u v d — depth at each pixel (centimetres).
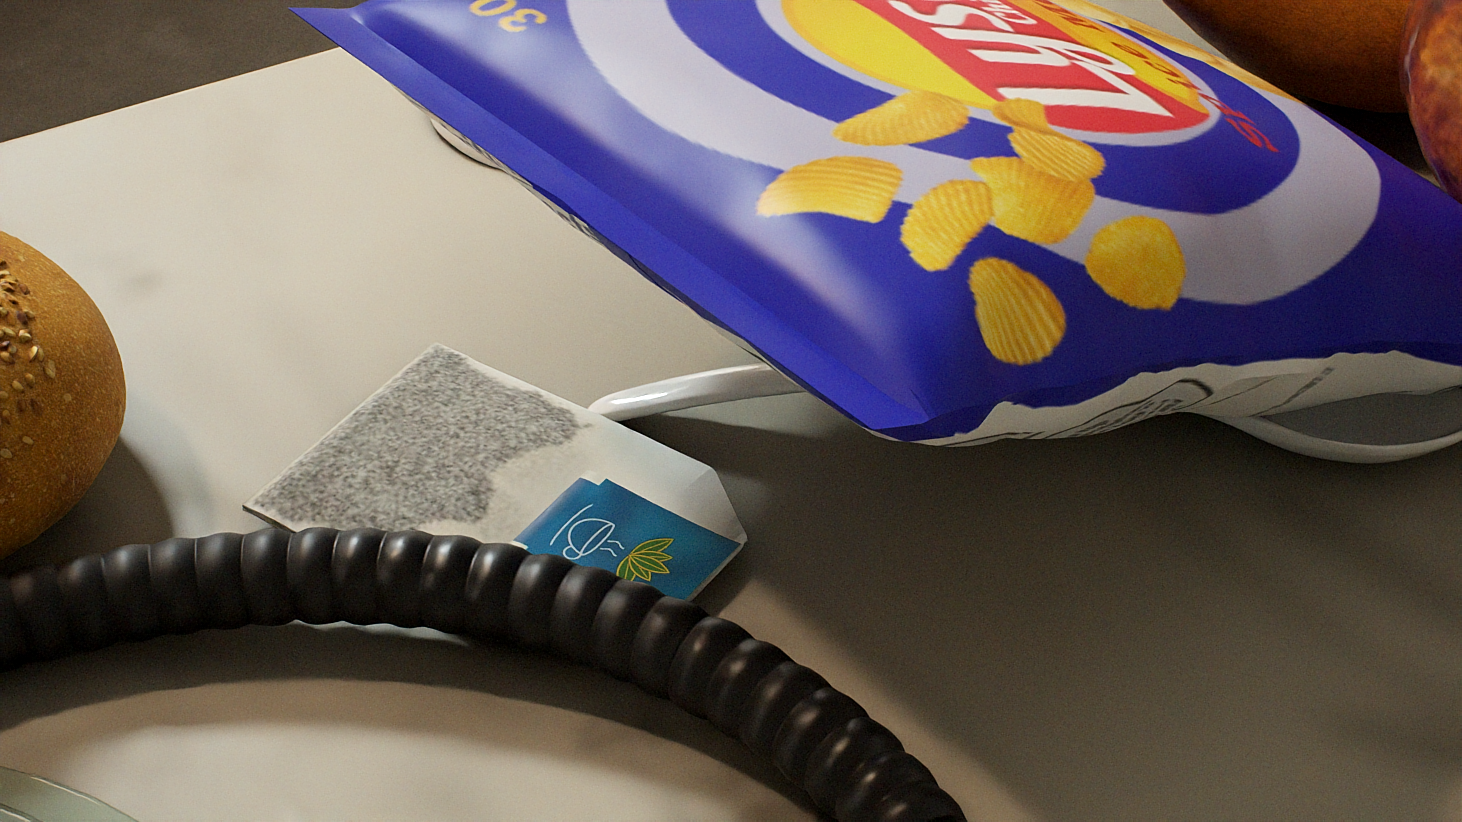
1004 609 40.8
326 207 48.1
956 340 34.5
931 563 41.5
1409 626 40.6
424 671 39.9
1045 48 41.3
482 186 48.5
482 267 46.8
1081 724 39.1
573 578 39.0
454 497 41.7
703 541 41.4
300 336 45.5
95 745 38.8
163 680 39.7
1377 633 40.4
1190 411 40.7
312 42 218.0
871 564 41.5
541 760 38.6
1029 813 37.9
